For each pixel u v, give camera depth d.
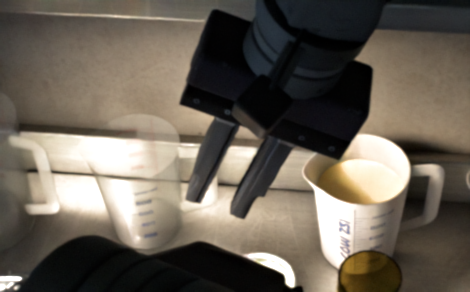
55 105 1.319
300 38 0.517
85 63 1.252
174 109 1.288
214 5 0.844
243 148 1.294
